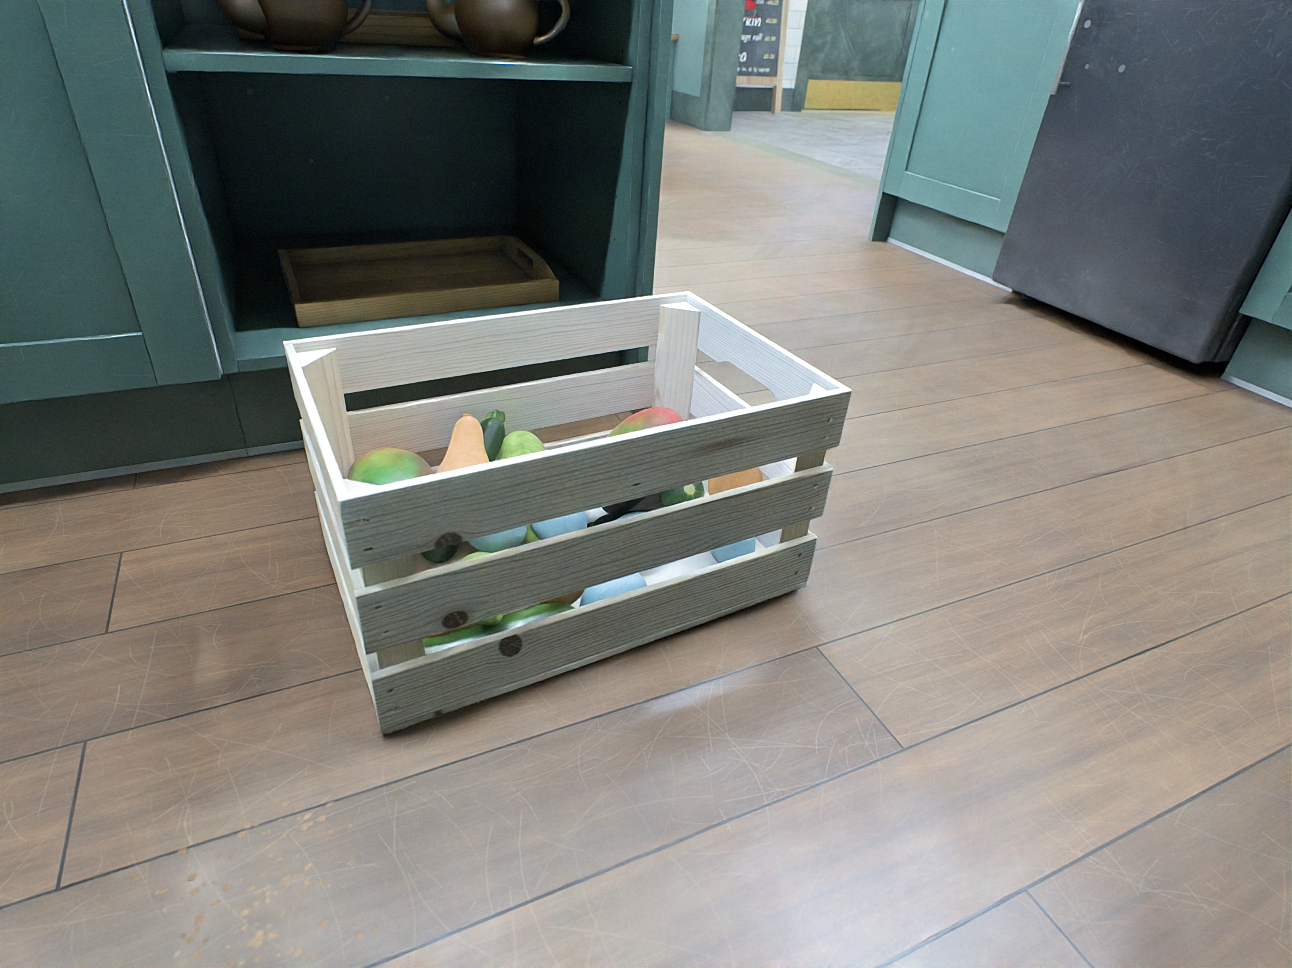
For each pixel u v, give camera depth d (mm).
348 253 1305
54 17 725
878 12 5170
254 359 983
